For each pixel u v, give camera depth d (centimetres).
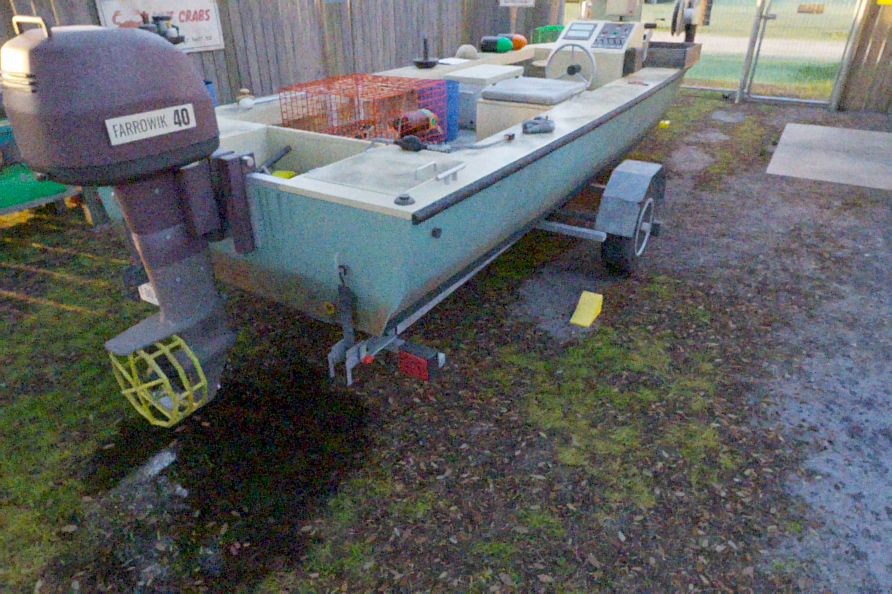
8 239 403.1
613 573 176.8
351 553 183.2
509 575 176.3
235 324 303.9
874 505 199.2
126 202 183.3
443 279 217.6
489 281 345.7
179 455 220.5
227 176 197.6
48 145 155.1
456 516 195.6
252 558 181.4
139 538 187.9
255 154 266.6
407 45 841.5
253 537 188.2
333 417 239.2
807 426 234.1
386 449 223.4
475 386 257.4
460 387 256.8
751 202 464.3
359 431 232.2
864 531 189.9
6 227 422.4
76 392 254.5
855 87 751.4
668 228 413.8
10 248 389.7
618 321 304.1
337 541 187.1
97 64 153.4
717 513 196.4
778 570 177.5
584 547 184.9
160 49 167.3
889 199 469.6
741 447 223.8
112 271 358.9
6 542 187.1
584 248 387.1
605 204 317.4
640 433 230.8
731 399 249.1
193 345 218.8
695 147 612.7
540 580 174.8
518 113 326.4
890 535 188.5
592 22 415.6
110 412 242.8
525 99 322.5
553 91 326.2
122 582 174.3
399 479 210.0
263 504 199.9
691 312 313.3
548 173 258.7
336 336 293.5
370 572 177.3
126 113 159.9
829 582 174.0
